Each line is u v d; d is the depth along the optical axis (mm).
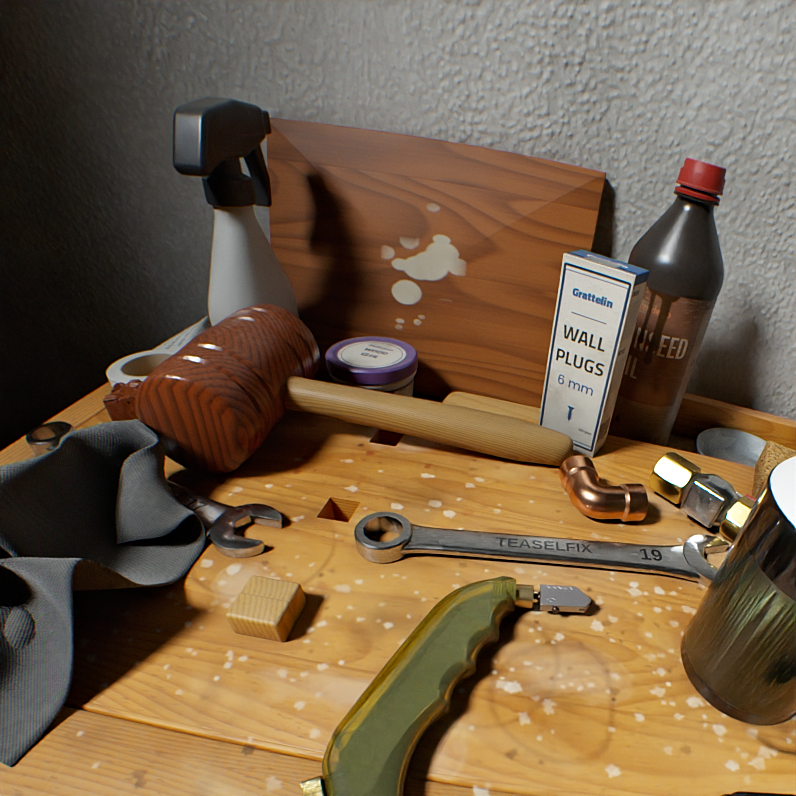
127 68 305
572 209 379
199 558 233
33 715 160
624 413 405
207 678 193
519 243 393
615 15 291
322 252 391
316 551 253
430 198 371
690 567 293
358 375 366
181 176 368
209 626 209
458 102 334
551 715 218
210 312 327
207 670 195
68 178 361
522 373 457
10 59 290
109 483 224
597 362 313
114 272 427
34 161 348
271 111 334
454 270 404
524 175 364
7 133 329
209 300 324
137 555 221
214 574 229
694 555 300
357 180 361
